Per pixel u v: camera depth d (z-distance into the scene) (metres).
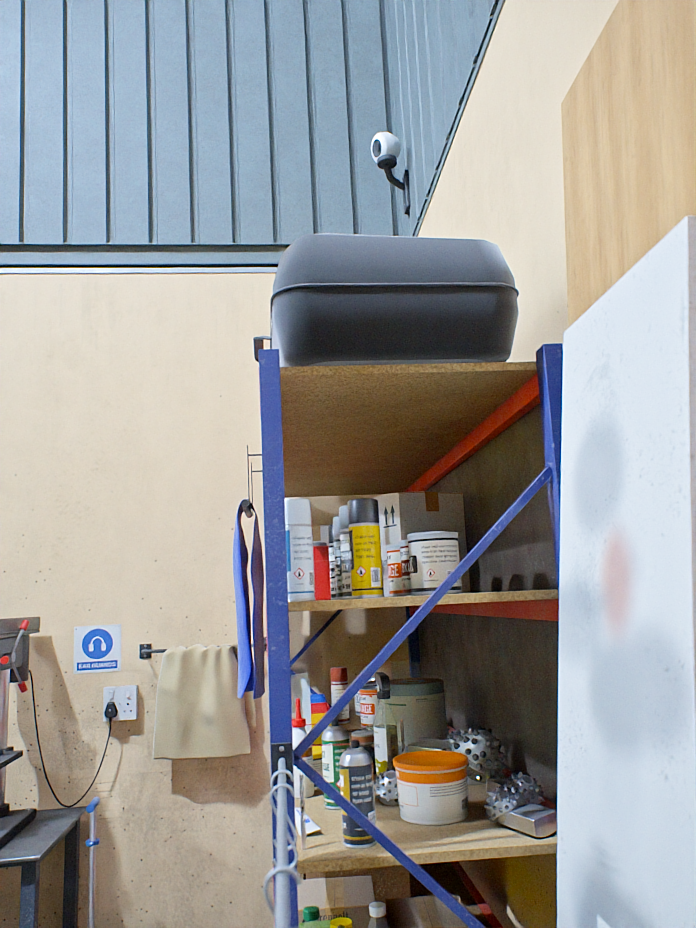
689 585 0.925
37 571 3.197
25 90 3.599
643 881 0.987
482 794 1.732
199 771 3.116
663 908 0.935
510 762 1.960
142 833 3.059
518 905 2.139
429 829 1.494
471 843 1.401
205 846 3.070
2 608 3.161
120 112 3.592
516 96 1.919
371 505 1.515
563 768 1.274
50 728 3.097
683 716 0.918
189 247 3.538
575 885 1.195
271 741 1.325
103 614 3.190
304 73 3.710
